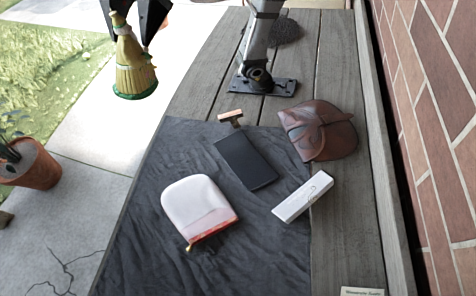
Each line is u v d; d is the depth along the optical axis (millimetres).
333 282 270
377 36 768
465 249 169
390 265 283
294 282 260
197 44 1945
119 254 216
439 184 263
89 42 1694
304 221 386
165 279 206
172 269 228
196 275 231
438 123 297
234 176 455
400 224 298
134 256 224
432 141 307
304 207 397
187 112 589
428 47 358
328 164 523
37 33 1596
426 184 301
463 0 265
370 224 394
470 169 207
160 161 438
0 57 1188
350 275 286
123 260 209
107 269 183
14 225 387
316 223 386
